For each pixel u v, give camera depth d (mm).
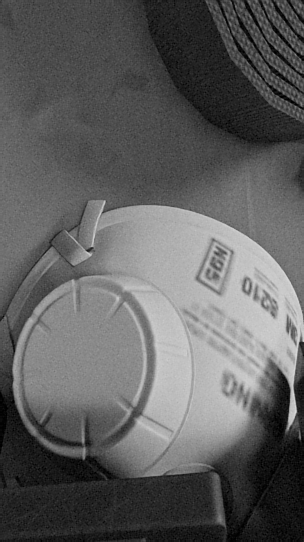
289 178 174
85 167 147
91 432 103
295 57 126
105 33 143
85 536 69
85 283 114
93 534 68
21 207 142
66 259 136
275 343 130
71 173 146
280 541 123
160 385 103
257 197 171
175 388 108
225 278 129
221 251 134
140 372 103
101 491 72
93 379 106
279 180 173
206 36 123
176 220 138
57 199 145
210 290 126
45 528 69
